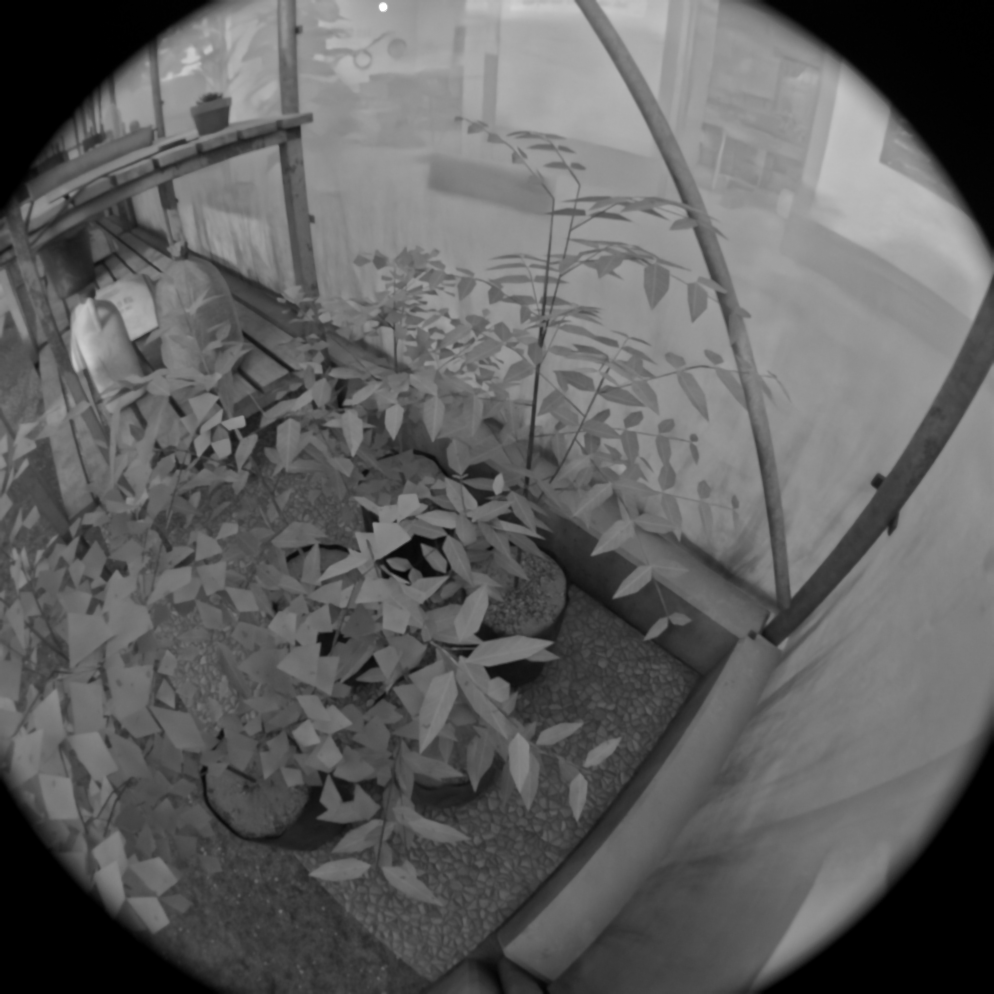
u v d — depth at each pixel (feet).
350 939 1.667
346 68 2.172
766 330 1.676
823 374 1.587
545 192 1.996
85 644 0.510
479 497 3.397
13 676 0.450
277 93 2.688
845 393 1.553
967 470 0.965
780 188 1.291
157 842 0.986
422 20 1.657
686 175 1.396
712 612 2.431
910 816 0.478
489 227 2.340
